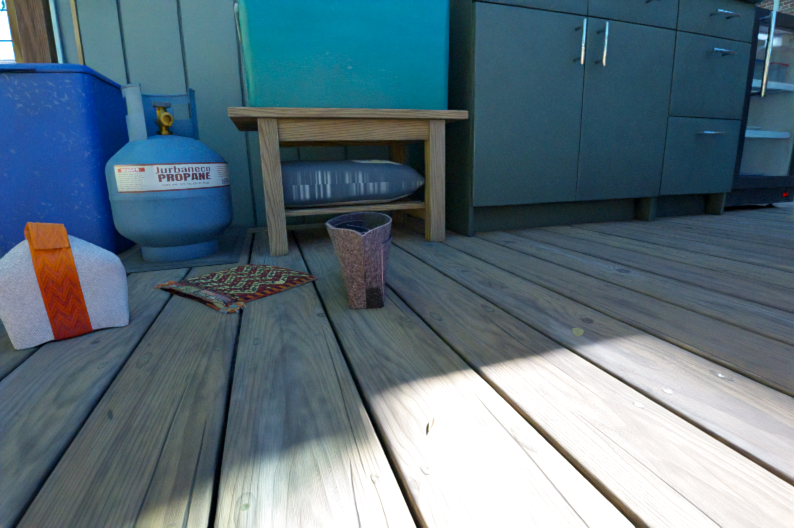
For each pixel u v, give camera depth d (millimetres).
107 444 362
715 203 1744
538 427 380
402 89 1127
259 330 618
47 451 350
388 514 286
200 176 1013
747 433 353
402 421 392
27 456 343
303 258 1143
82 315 604
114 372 497
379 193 1242
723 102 1558
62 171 1071
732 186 1727
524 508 288
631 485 303
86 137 1072
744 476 304
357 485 313
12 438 367
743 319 609
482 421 389
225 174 1105
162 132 1051
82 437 371
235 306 706
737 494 287
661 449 340
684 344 532
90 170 1094
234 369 512
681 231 1364
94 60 1361
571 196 1414
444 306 705
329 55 1044
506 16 1189
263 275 878
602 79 1347
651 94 1430
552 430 371
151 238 999
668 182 1552
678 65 1441
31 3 1266
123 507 292
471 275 890
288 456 346
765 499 281
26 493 302
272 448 357
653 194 1540
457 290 790
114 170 955
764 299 690
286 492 307
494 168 1290
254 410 414
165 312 703
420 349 545
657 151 1498
